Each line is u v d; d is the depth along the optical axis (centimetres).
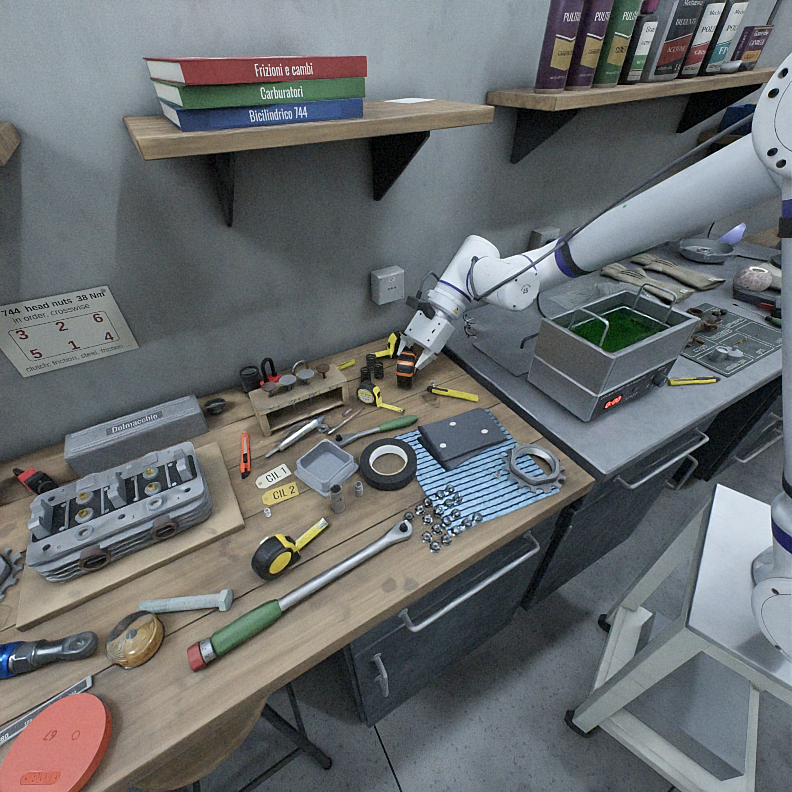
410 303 95.4
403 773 115.7
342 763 117.5
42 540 65.3
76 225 73.9
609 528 129.2
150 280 84.6
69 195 71.2
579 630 142.5
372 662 83.4
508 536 74.7
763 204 204.6
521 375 109.4
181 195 79.1
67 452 82.2
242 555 71.4
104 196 73.5
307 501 79.7
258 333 103.8
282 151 83.5
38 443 92.1
